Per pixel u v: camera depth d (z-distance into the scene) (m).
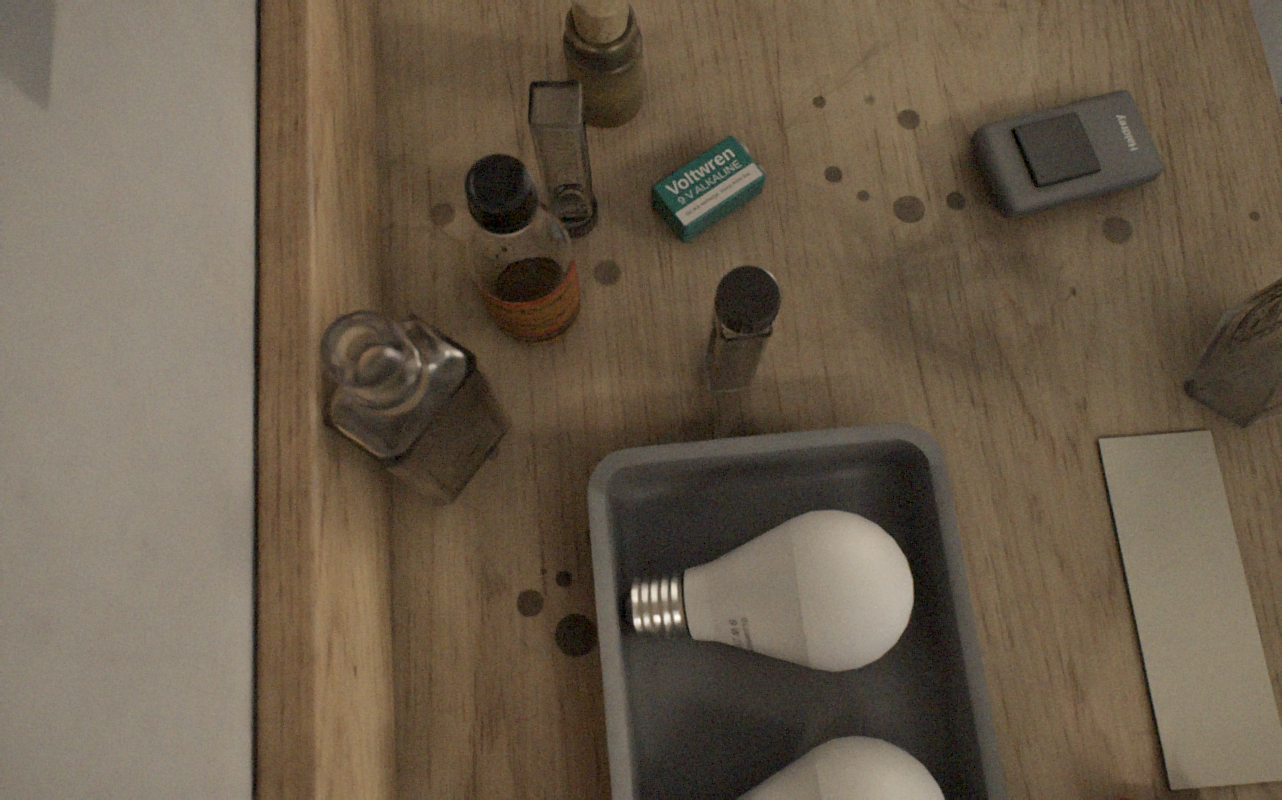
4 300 0.189
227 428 0.289
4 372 0.187
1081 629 0.378
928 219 0.423
